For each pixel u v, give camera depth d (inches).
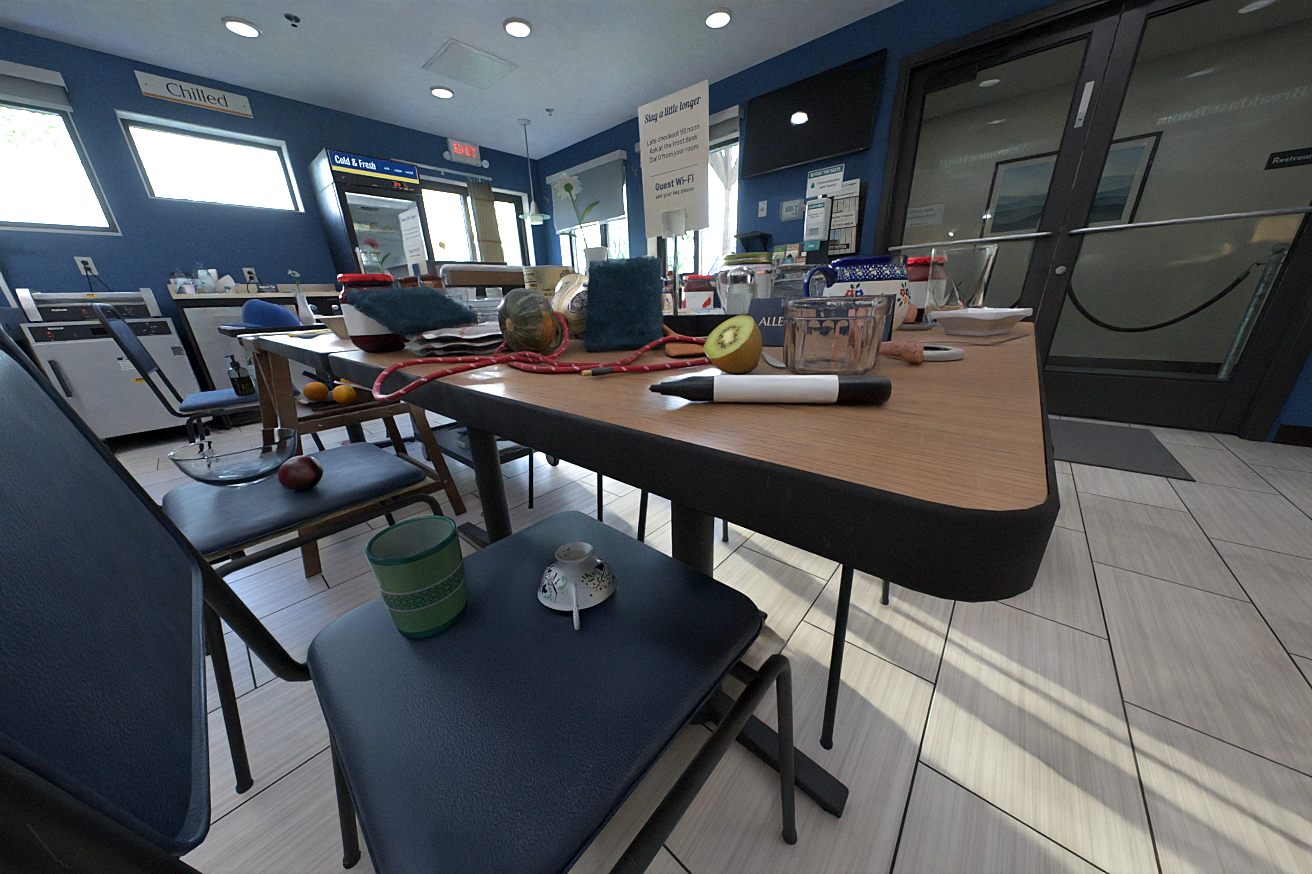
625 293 19.16
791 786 22.23
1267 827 24.44
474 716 14.23
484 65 115.70
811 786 26.24
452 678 15.71
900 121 103.29
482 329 20.12
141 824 5.82
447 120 149.89
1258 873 22.58
